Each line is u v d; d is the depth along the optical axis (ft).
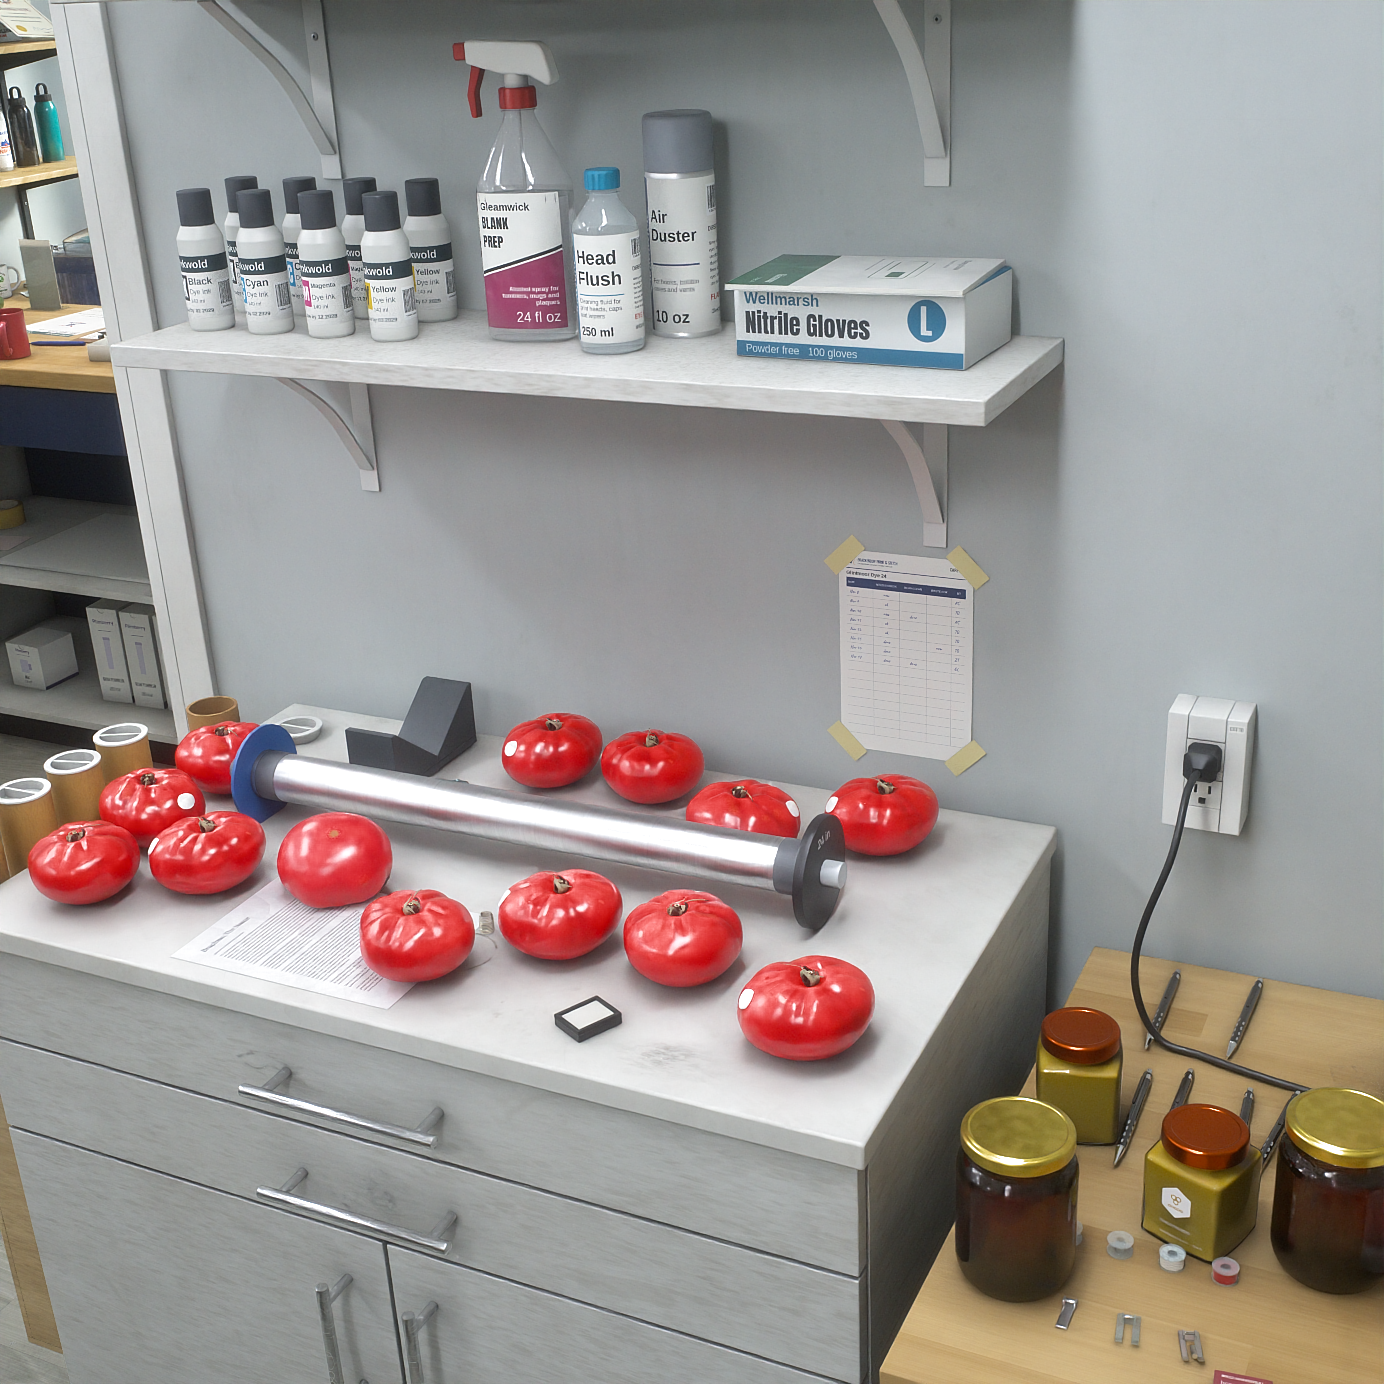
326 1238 5.444
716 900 5.102
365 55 5.958
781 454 5.847
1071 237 5.180
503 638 6.628
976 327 4.989
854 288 4.926
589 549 6.313
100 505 15.054
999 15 5.035
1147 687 5.601
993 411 4.728
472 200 5.990
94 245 6.717
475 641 6.690
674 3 5.431
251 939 5.409
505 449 6.308
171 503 7.039
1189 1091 5.198
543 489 6.302
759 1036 4.612
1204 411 5.203
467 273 6.105
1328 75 4.730
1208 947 5.849
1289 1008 5.561
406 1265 5.327
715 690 6.307
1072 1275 4.521
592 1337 5.089
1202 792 5.490
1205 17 4.806
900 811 5.561
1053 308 5.281
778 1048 4.605
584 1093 4.706
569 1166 4.867
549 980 5.120
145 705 13.824
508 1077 4.807
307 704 7.182
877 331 5.033
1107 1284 4.486
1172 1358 4.246
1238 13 4.768
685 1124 4.592
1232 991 5.664
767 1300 4.734
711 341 5.471
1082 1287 4.480
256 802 6.093
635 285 5.314
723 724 6.347
